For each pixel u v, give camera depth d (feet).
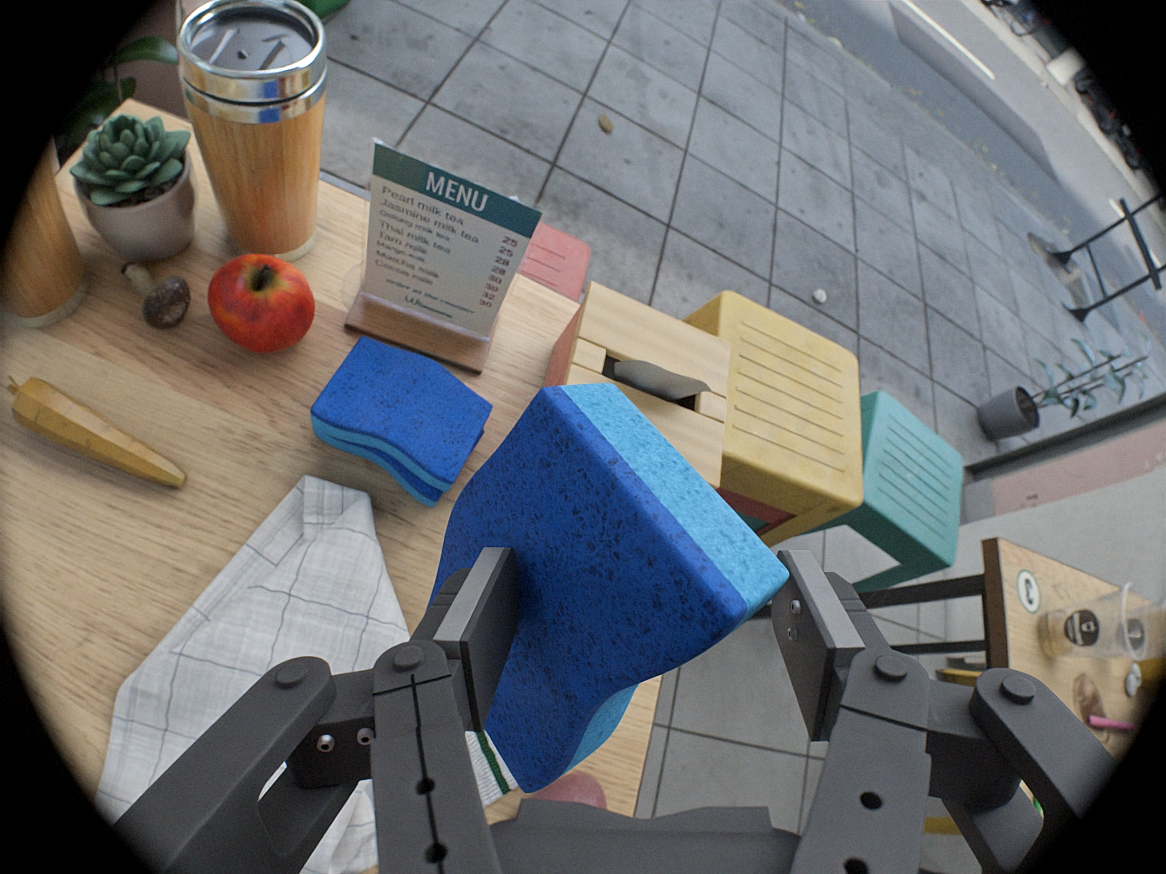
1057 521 4.457
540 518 0.409
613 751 1.226
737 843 0.187
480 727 0.329
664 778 3.555
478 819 0.181
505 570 0.397
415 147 4.551
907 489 3.325
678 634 0.331
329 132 4.257
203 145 0.944
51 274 0.930
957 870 4.220
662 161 5.814
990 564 2.105
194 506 1.056
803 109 7.682
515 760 0.475
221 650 0.934
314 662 0.286
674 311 5.086
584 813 0.206
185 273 1.201
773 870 0.175
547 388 0.396
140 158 0.965
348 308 1.340
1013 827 0.226
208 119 0.868
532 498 0.412
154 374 1.103
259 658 0.965
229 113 0.854
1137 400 9.984
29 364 0.990
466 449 1.155
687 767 3.643
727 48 7.450
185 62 0.775
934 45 13.890
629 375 1.269
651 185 5.593
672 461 0.398
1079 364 8.932
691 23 7.316
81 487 0.973
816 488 2.453
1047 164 14.567
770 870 0.175
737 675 4.043
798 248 6.264
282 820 0.254
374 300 1.348
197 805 0.194
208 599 1.006
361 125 4.408
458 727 0.223
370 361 1.136
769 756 3.912
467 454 1.154
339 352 1.293
